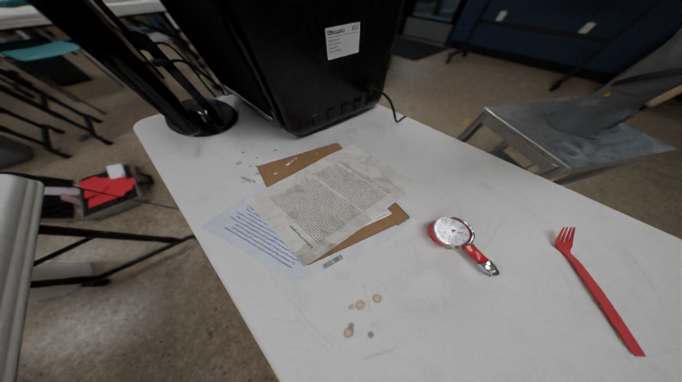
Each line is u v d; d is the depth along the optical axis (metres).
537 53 1.985
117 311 0.696
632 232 0.285
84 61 2.220
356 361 0.197
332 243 0.268
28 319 0.682
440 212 0.307
